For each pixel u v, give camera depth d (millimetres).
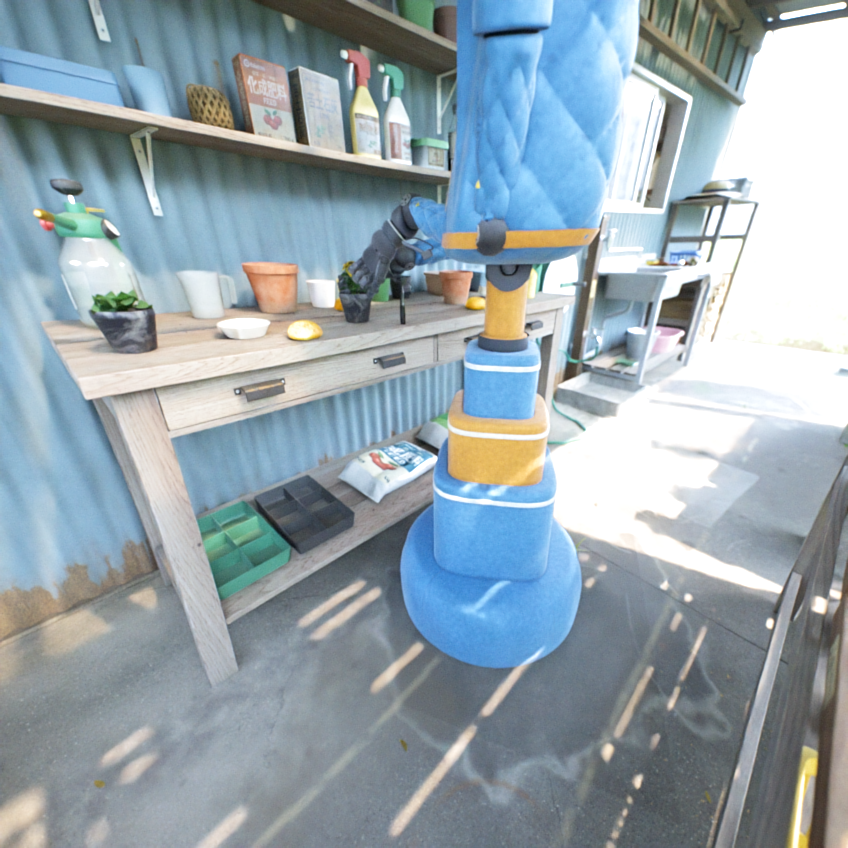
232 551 1140
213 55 1089
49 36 904
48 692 1041
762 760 920
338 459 1685
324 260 1446
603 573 1365
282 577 1113
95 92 850
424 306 1396
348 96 1342
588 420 2492
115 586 1309
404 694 1009
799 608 1208
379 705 988
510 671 1061
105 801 851
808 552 1149
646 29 2246
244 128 1183
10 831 817
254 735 941
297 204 1333
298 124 1172
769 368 3480
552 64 616
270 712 981
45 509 1127
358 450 1757
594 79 617
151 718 980
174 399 775
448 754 904
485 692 1015
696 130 3335
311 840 792
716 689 1046
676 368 3487
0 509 1070
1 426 1025
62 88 821
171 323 1031
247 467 1463
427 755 902
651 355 3222
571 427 2397
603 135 655
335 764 890
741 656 1127
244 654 1107
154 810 837
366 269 1028
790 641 1175
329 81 1164
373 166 1261
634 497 1761
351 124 1268
